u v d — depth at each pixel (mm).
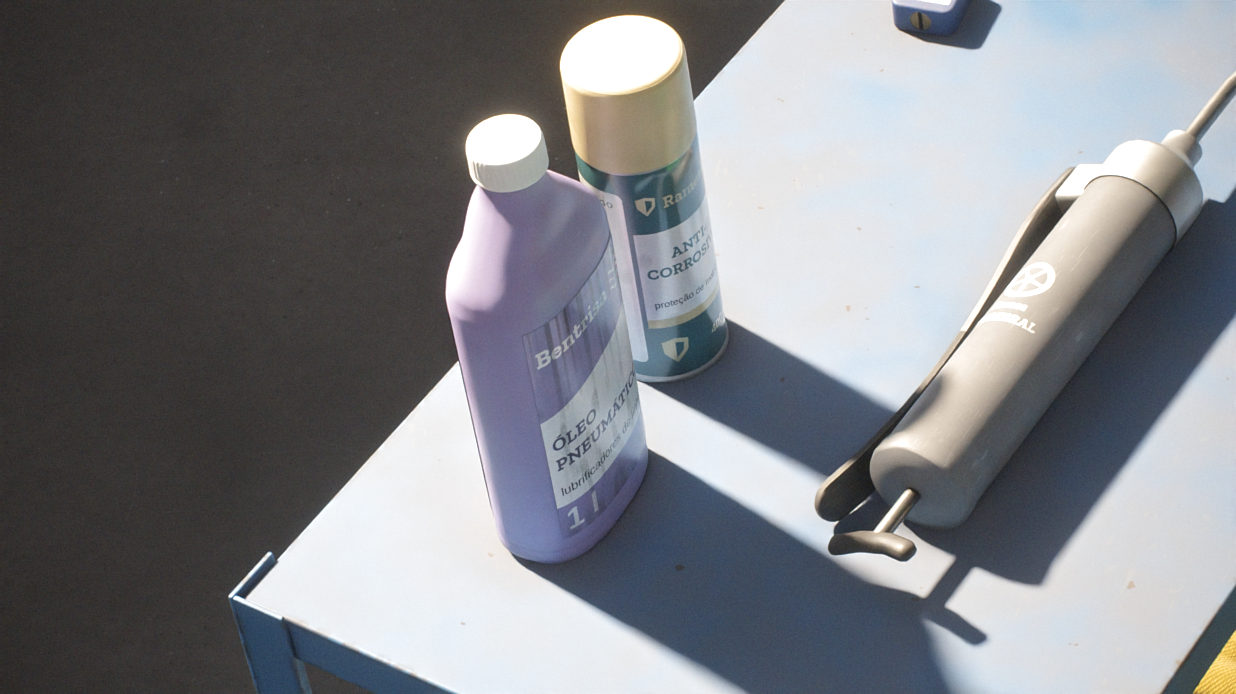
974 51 2123
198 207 4120
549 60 4226
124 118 4248
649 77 1829
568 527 1857
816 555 1860
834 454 1909
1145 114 2065
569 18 4276
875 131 2085
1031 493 1872
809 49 2143
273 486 3793
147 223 4112
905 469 1833
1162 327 1944
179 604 3691
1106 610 1810
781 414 1934
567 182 1778
